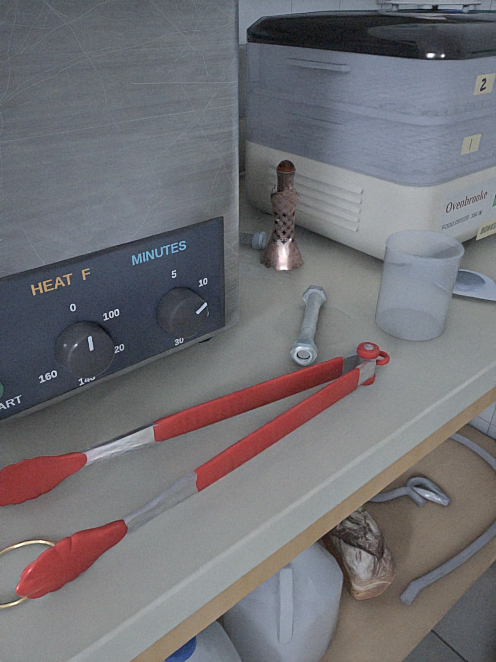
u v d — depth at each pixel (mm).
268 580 697
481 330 460
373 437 349
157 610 256
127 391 388
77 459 307
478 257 588
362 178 530
